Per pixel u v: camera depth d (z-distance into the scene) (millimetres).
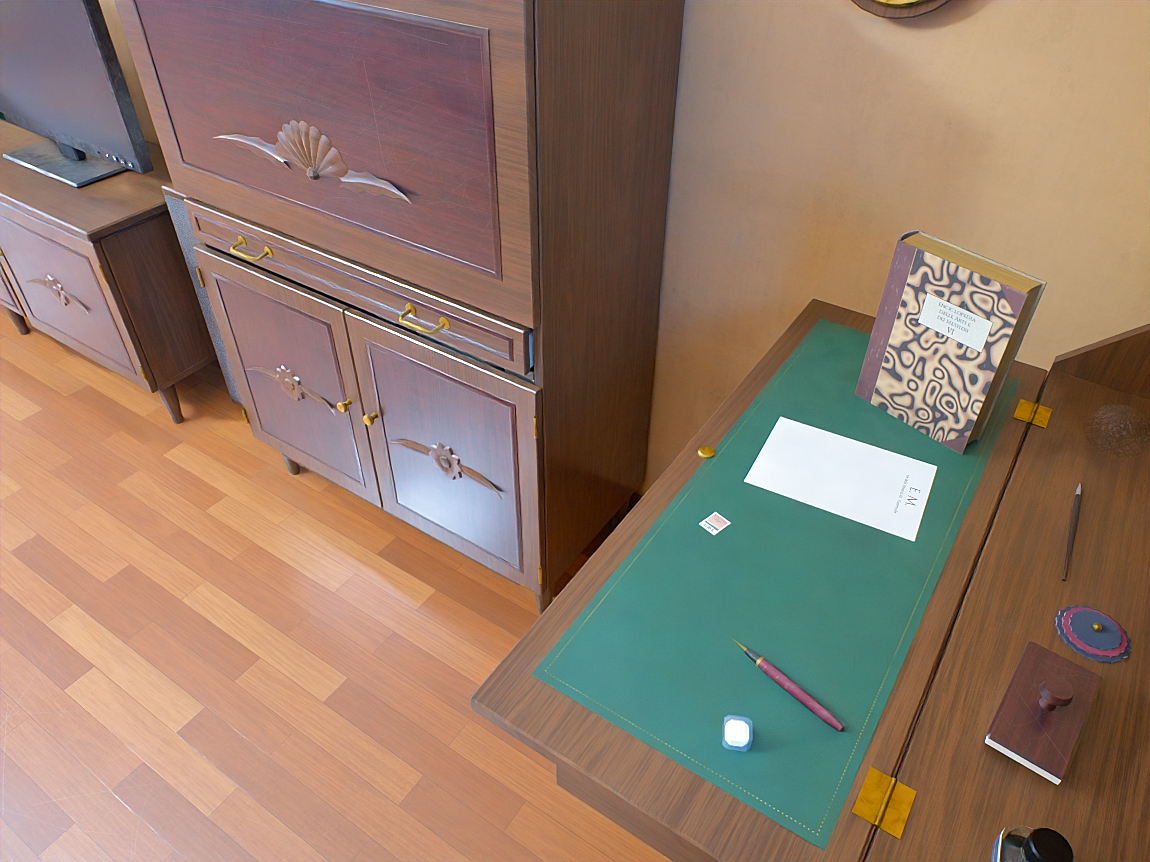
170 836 1431
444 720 1603
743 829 710
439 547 1945
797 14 1196
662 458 1861
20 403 2353
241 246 1588
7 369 2478
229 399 2373
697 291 1560
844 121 1240
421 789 1498
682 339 1643
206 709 1618
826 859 691
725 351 1599
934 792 736
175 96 1443
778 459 1075
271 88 1288
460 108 1094
